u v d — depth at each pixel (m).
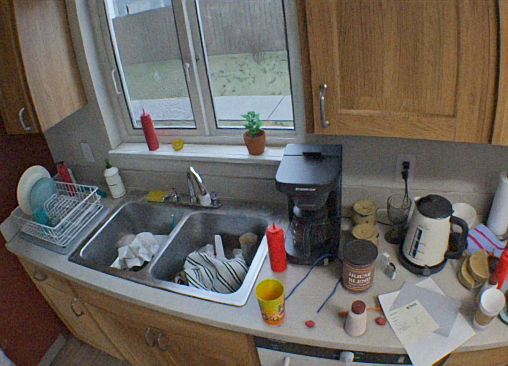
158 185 1.614
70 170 1.696
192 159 1.451
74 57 1.378
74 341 1.855
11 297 1.465
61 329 1.837
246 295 1.028
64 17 1.263
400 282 0.985
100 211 1.524
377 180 1.267
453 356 0.792
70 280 1.244
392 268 0.987
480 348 0.713
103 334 1.496
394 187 1.253
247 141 1.342
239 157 1.378
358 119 0.821
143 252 1.375
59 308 1.554
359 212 1.172
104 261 1.414
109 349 1.630
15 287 1.510
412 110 0.770
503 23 0.561
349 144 1.227
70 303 1.422
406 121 0.782
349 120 0.830
